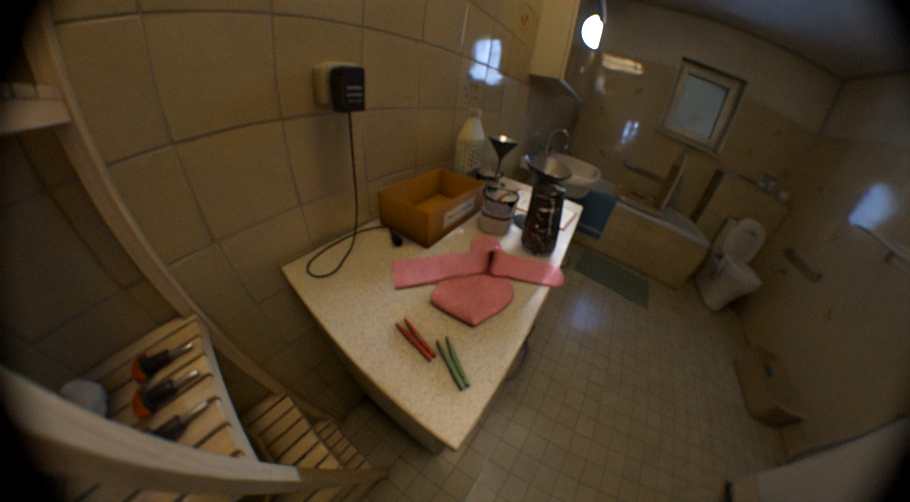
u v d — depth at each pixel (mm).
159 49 87
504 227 504
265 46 182
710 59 1141
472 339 294
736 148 1319
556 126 1666
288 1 169
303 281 326
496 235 521
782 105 879
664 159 1822
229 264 258
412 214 421
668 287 1686
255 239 286
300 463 287
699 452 587
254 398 346
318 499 242
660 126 1776
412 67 400
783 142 987
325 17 220
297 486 152
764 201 1188
